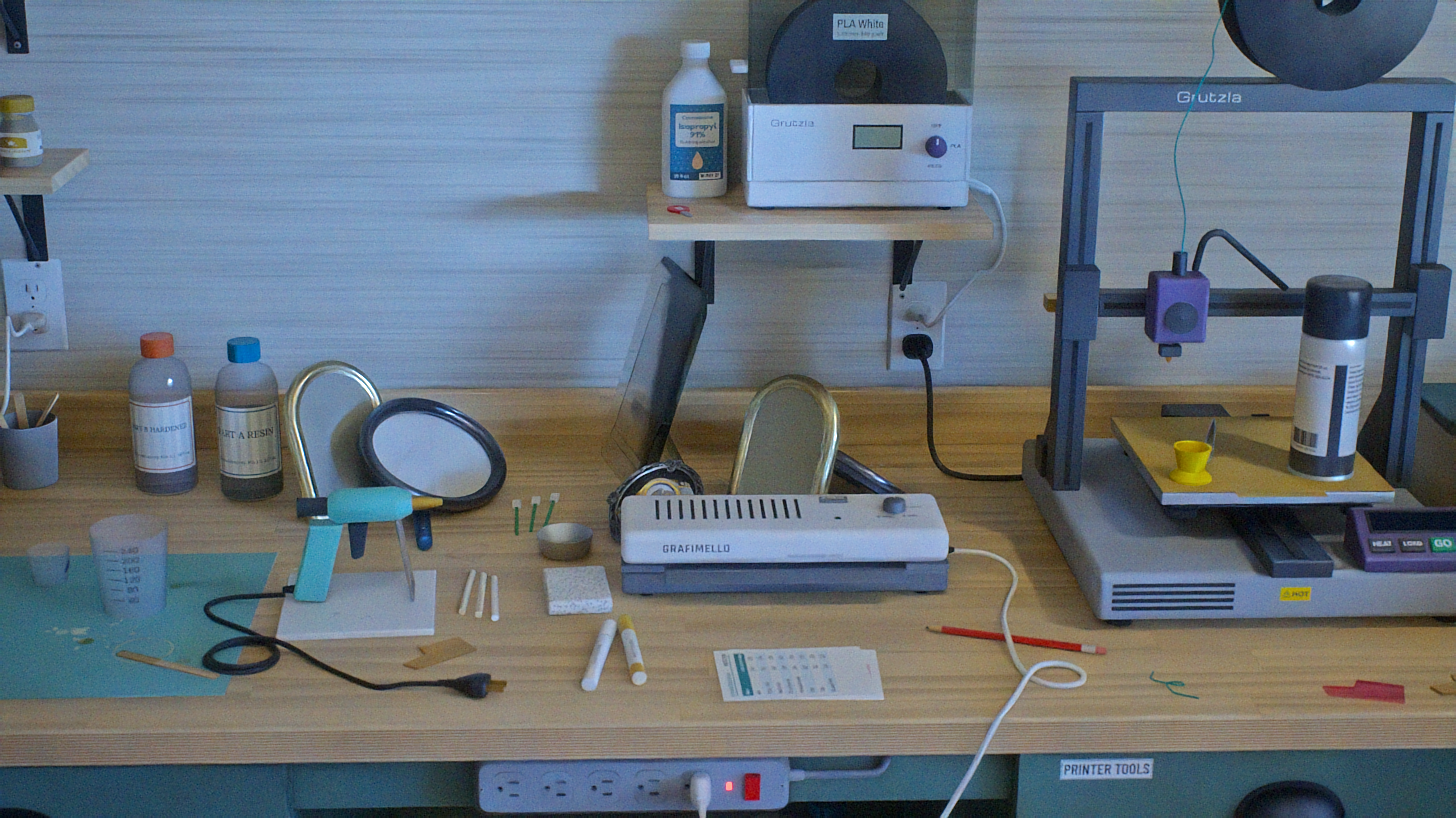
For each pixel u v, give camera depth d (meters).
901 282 2.519
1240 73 2.484
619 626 2.019
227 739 1.833
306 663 1.957
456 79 2.442
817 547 2.098
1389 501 2.096
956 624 2.057
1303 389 2.103
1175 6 2.456
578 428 2.542
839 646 2.005
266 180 2.468
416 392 2.520
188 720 1.843
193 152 2.454
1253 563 2.052
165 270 2.496
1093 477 2.282
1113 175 2.515
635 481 2.319
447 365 2.549
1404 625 2.066
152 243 2.485
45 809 1.885
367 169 2.470
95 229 2.477
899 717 1.863
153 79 2.426
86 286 2.498
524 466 2.480
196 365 2.534
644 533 2.089
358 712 1.861
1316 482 2.111
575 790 1.887
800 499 2.180
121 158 2.452
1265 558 2.034
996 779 1.944
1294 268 2.562
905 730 1.862
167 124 2.443
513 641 2.008
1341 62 2.035
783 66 2.321
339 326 2.527
